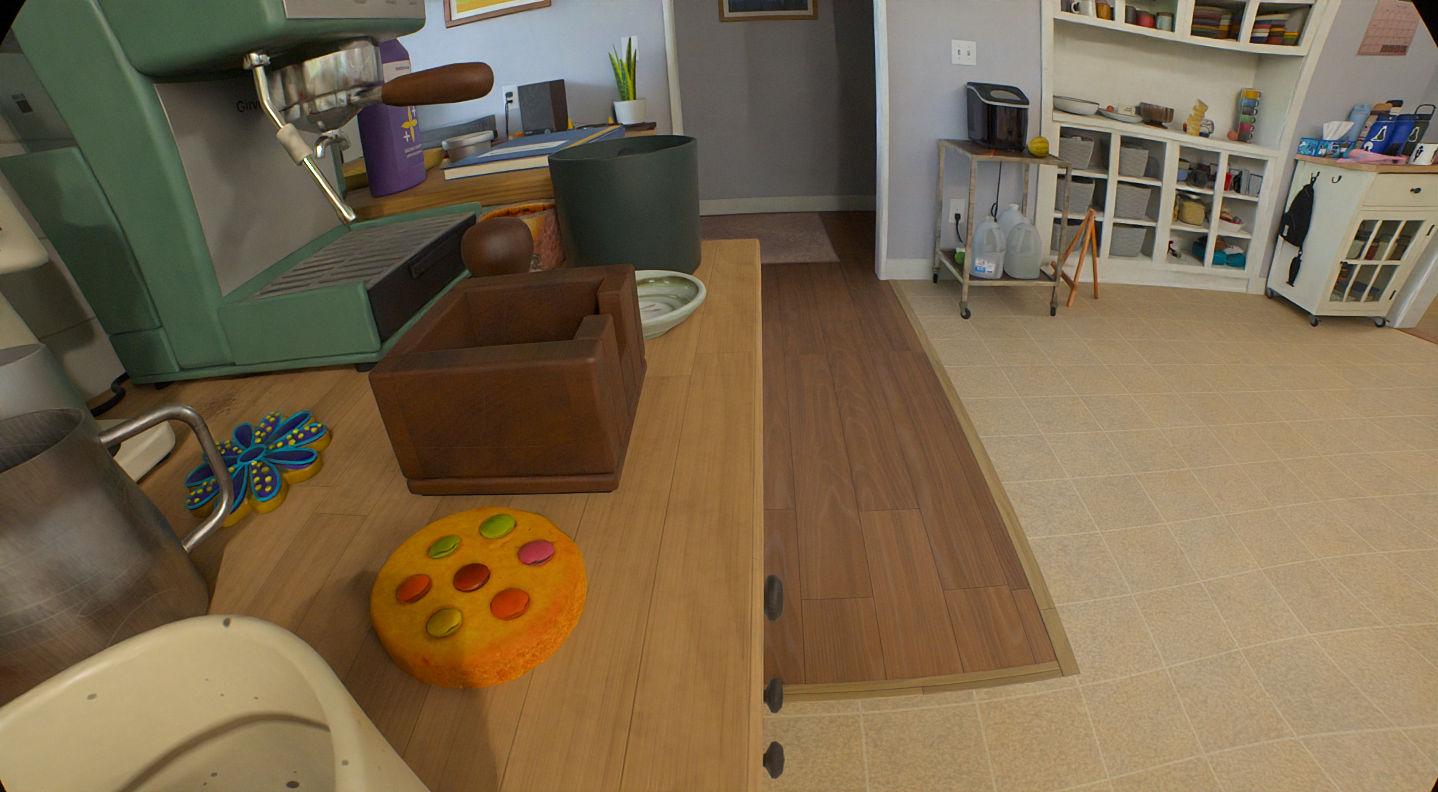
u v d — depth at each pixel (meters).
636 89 2.628
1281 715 0.910
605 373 0.254
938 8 2.355
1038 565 1.399
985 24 2.370
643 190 0.437
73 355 0.395
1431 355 2.157
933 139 2.684
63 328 0.387
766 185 4.183
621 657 0.199
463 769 0.161
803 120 3.939
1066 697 1.076
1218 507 1.469
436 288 0.464
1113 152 2.611
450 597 0.201
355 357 0.383
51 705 0.077
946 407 2.026
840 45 3.657
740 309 0.440
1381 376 2.015
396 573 0.212
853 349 2.414
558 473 0.264
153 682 0.088
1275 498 1.456
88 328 0.407
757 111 3.921
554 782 0.159
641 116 2.569
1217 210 2.681
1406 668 0.948
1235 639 1.088
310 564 0.237
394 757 0.090
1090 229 2.576
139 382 0.401
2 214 0.233
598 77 2.599
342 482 0.289
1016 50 2.417
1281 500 1.444
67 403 0.254
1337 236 2.270
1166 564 1.330
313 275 0.416
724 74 3.798
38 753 0.076
